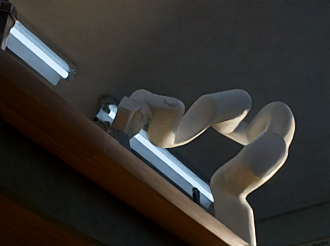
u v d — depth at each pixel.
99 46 3.200
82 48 3.210
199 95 3.590
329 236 4.698
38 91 0.705
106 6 2.948
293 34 3.144
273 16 3.028
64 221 0.775
